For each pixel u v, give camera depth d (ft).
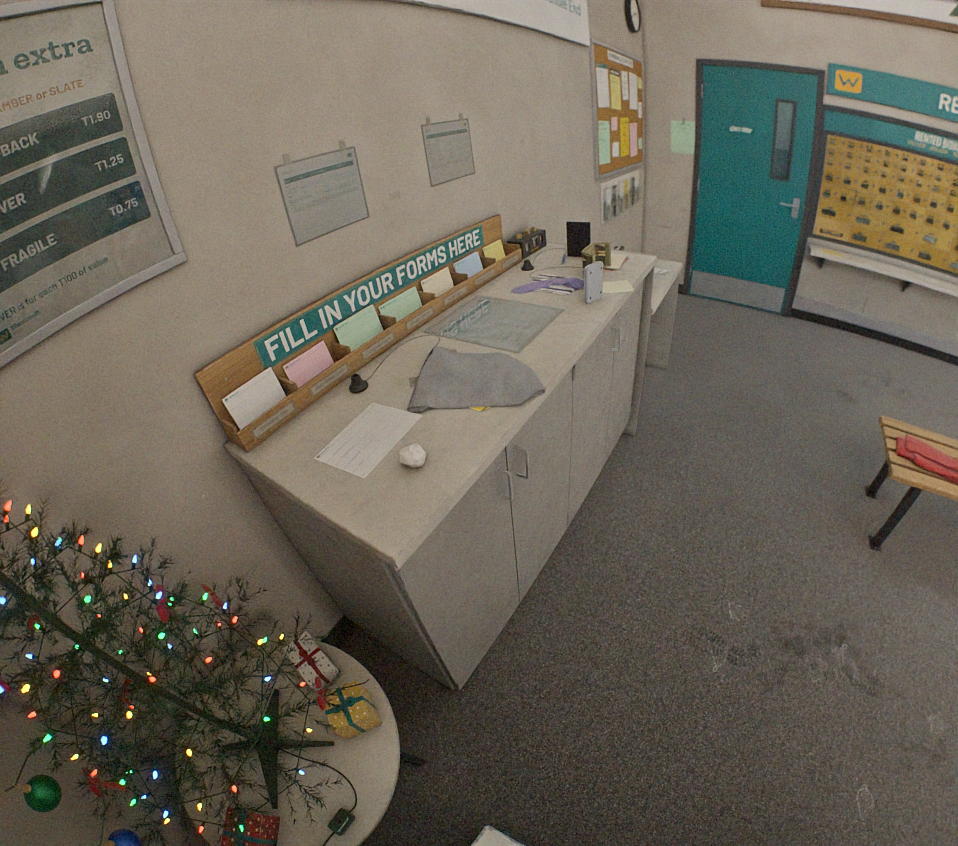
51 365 1.873
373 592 3.103
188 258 2.481
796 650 4.042
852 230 8.160
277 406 3.123
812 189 8.244
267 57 2.333
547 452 4.153
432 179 4.232
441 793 3.474
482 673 4.563
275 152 2.734
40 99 1.288
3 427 1.664
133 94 1.706
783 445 6.788
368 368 3.760
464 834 3.107
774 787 2.898
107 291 2.046
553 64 5.417
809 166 7.963
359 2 2.680
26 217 1.494
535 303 4.468
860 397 7.490
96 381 2.157
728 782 3.091
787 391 7.972
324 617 4.688
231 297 2.860
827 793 2.643
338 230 3.490
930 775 2.292
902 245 7.471
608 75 7.038
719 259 10.872
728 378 8.562
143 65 1.687
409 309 4.393
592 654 4.584
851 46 5.603
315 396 3.427
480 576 3.632
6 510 1.043
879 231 7.701
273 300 3.178
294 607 4.227
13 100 1.167
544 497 4.477
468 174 4.689
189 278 2.535
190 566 3.056
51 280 1.742
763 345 9.491
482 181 4.947
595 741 3.760
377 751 2.751
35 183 1.468
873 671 3.497
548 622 5.001
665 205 10.898
